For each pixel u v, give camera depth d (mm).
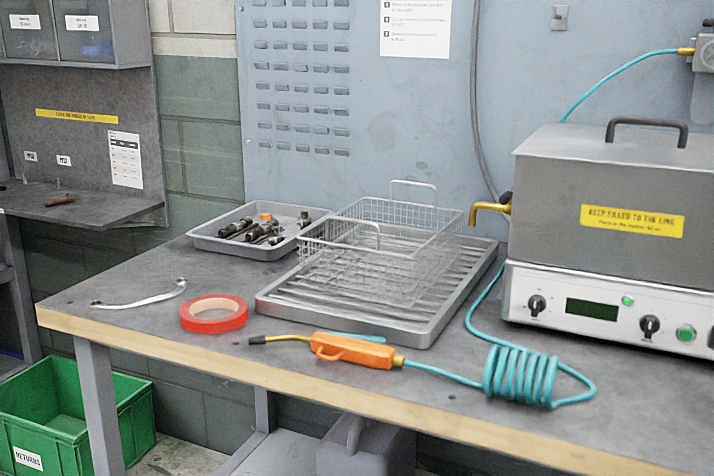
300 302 1079
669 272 908
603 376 911
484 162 1351
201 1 1553
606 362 946
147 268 1270
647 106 1206
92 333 1081
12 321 2228
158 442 2039
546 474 1556
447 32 1315
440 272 1165
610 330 967
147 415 1983
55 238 2025
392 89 1401
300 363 941
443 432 849
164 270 1261
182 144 1707
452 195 1418
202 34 1580
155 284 1199
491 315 1085
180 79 1647
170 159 1739
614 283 944
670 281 911
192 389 1976
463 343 997
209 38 1575
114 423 1241
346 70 1428
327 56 1440
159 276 1233
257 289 1180
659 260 909
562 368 923
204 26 1570
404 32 1352
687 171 858
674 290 913
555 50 1242
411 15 1335
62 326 1108
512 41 1269
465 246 1323
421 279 1065
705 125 1176
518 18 1252
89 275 2012
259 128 1570
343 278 1069
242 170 1653
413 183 1241
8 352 2274
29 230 2064
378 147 1456
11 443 1850
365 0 1366
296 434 1800
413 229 1396
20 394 2020
